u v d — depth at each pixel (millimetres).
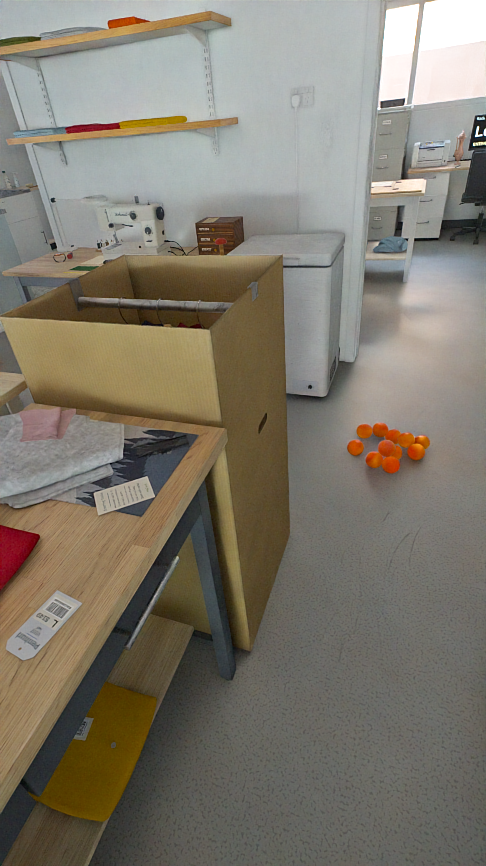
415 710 1281
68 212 3125
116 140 2748
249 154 2547
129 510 734
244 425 1083
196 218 2849
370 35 2104
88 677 640
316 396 2717
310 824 1102
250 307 1015
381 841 1068
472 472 2055
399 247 4329
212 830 1108
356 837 1077
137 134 2688
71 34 2279
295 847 1071
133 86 2554
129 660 1270
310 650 1442
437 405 2525
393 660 1397
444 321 3456
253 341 1068
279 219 2687
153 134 2658
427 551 1718
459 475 2046
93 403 1034
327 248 2250
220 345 876
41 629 573
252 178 2611
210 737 1268
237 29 2261
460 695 1303
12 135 6009
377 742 1225
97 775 1030
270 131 2452
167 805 1155
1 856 527
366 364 2998
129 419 971
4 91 5836
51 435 848
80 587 622
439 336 3248
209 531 1021
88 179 2944
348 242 2633
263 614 1559
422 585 1601
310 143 2421
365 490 2016
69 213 3127
